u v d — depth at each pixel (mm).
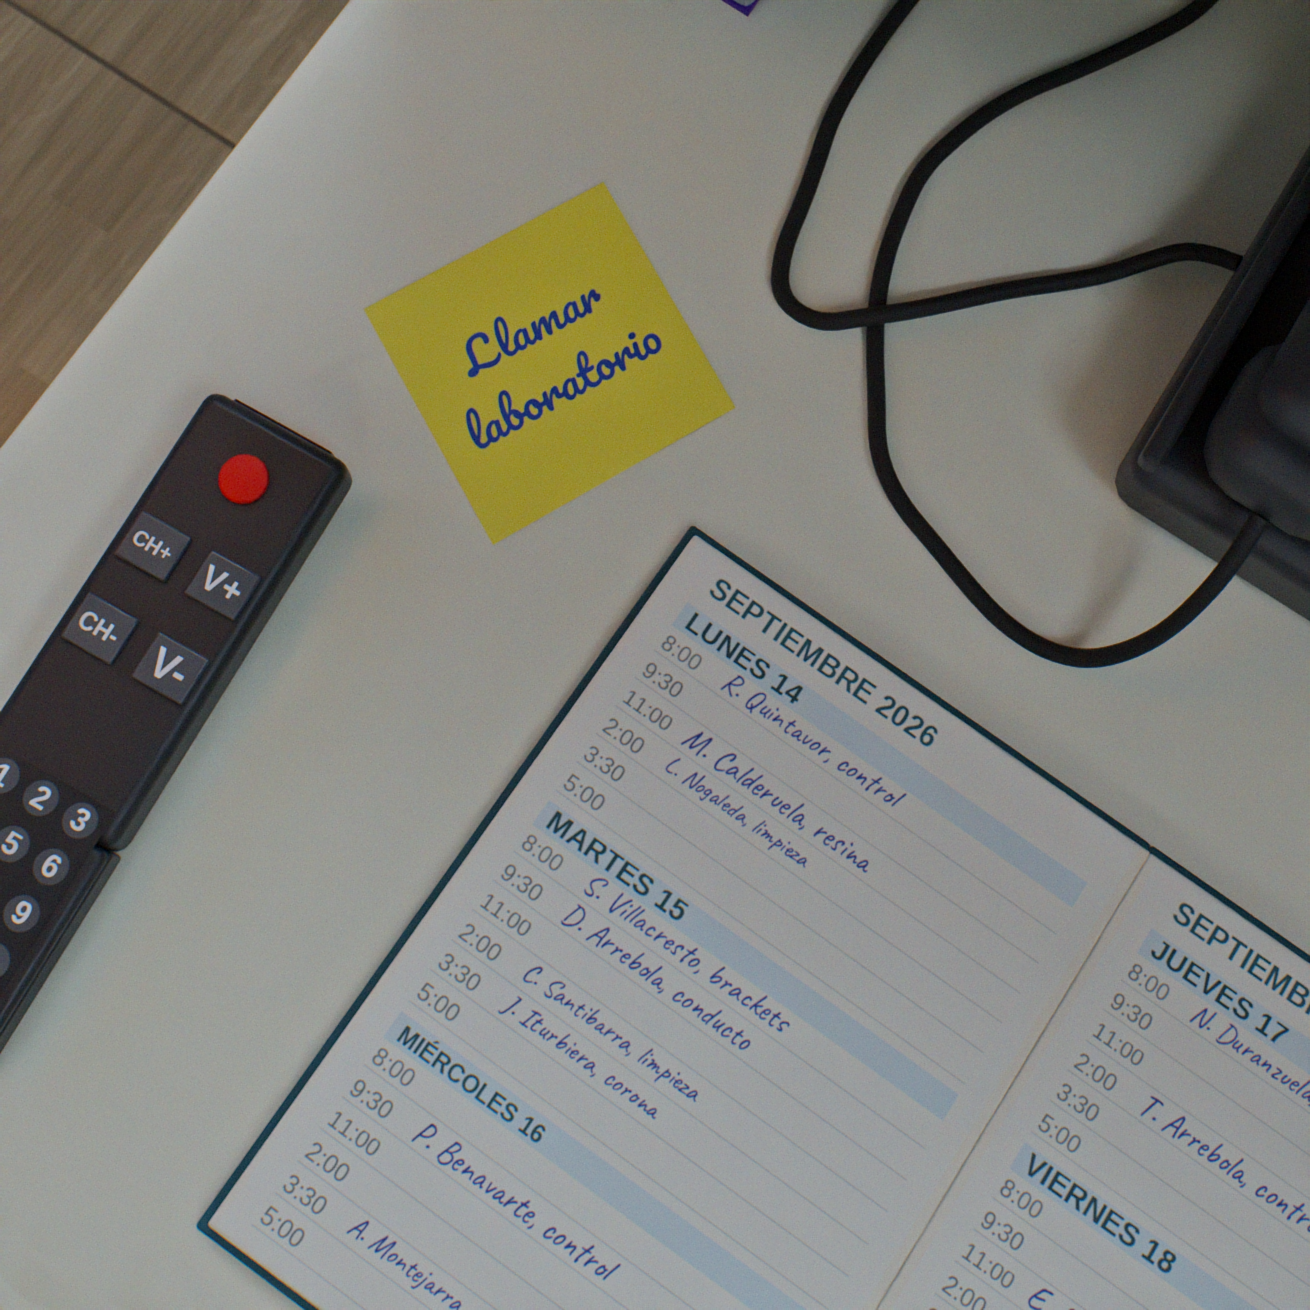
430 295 675
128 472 651
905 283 690
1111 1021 620
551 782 626
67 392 657
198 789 626
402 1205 590
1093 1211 604
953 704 652
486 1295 585
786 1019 612
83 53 1486
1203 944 628
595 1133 599
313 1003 612
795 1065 609
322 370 665
